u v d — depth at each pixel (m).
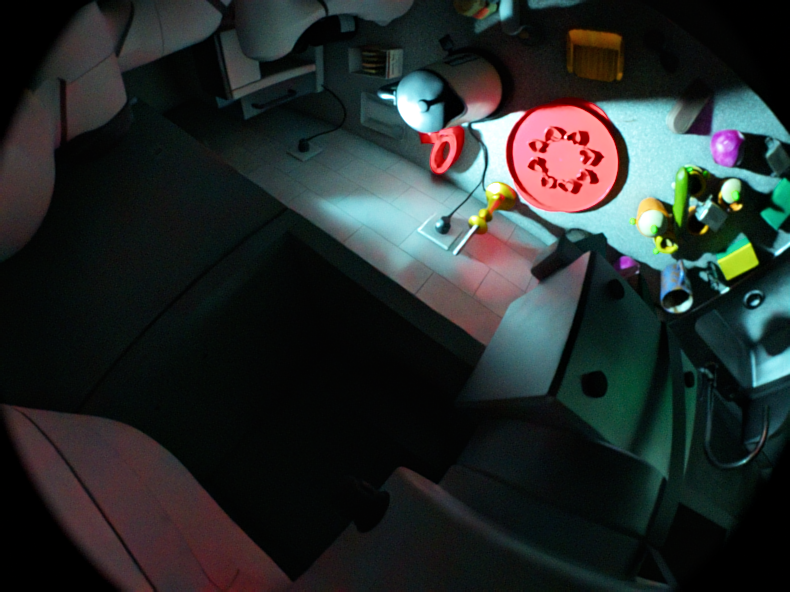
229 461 0.313
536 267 0.093
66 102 0.089
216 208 0.187
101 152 0.160
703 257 0.374
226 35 0.379
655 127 0.315
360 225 0.616
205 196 0.193
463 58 0.390
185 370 0.160
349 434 0.371
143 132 0.246
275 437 0.349
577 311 0.054
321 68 0.669
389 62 0.514
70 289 0.125
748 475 0.298
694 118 0.239
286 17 0.276
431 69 0.349
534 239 0.678
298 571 0.225
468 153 0.642
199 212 0.183
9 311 0.090
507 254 0.634
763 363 0.344
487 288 0.573
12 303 0.095
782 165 0.132
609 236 0.534
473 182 0.697
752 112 0.146
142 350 0.122
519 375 0.058
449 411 0.264
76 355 0.104
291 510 0.293
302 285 0.252
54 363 0.094
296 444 0.349
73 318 0.116
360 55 0.568
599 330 0.052
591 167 0.461
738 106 0.164
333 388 0.212
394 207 0.661
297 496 0.306
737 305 0.433
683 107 0.243
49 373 0.089
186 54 0.581
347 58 0.614
